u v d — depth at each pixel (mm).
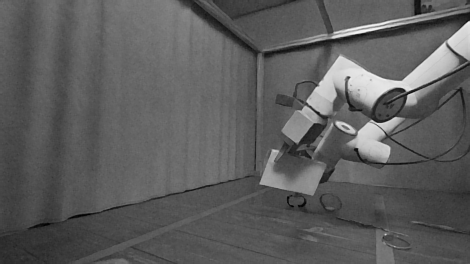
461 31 425
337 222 737
